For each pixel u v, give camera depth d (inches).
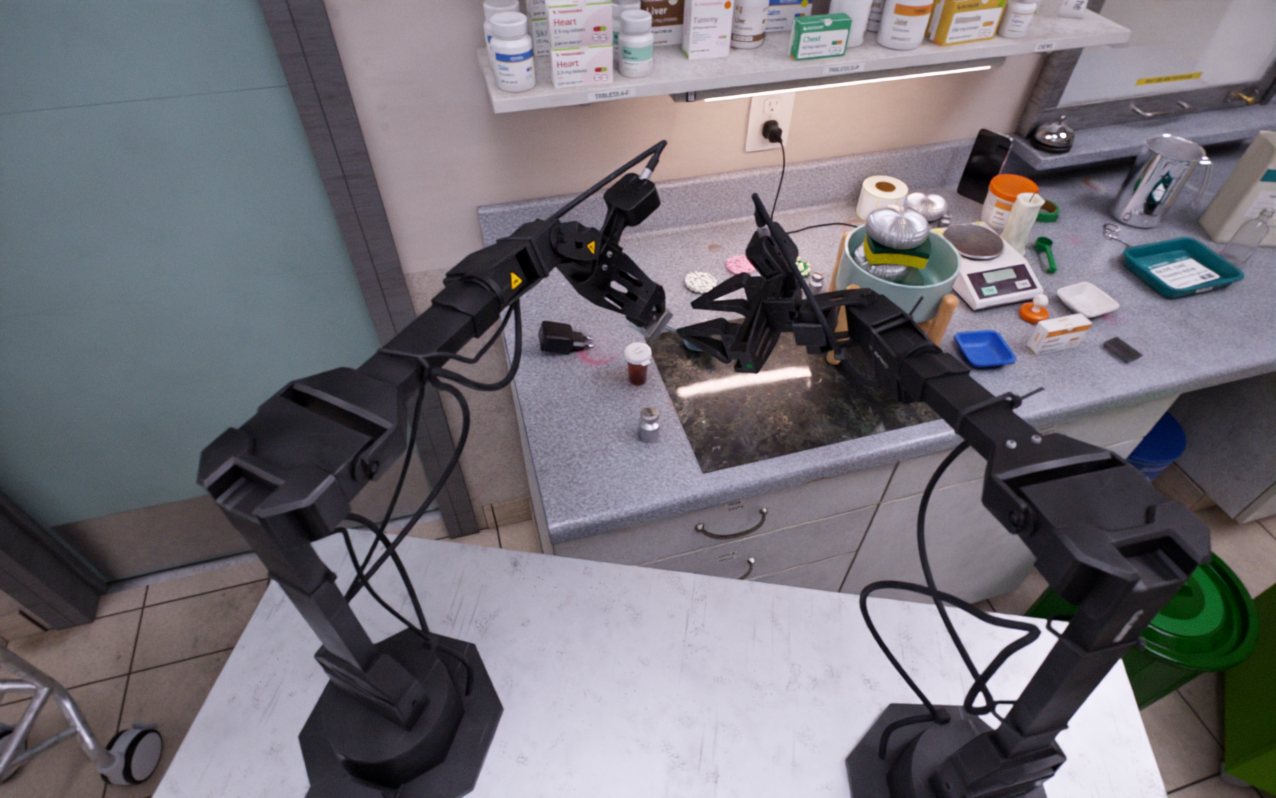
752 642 33.23
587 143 47.98
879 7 42.68
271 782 28.85
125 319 51.56
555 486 37.44
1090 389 42.99
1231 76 63.04
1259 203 51.34
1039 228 55.06
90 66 40.03
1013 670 32.49
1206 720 63.86
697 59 40.42
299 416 19.47
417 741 27.00
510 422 65.75
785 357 44.50
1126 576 16.38
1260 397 68.55
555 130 46.68
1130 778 29.42
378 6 38.72
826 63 40.29
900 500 46.60
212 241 49.24
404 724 26.64
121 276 49.19
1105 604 17.45
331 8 38.17
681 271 50.58
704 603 34.55
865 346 27.81
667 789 28.89
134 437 59.34
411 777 28.45
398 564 28.91
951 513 50.42
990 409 22.27
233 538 71.80
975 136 57.09
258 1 40.08
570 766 29.43
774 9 42.57
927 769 26.58
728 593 34.94
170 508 66.31
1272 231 52.74
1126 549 17.27
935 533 52.18
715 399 41.91
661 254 51.97
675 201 52.34
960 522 52.04
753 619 34.02
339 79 40.35
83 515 63.94
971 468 46.19
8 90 39.74
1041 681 20.54
